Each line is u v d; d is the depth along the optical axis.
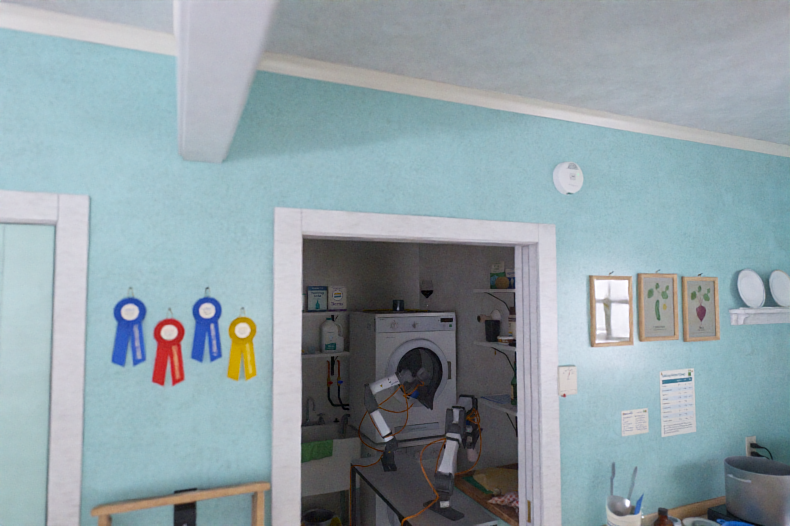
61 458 1.301
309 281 3.797
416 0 1.283
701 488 2.241
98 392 1.355
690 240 2.292
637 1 1.291
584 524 1.975
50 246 1.330
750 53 1.576
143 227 1.417
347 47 1.529
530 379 1.960
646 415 2.130
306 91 1.621
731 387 2.352
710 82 1.794
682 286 2.252
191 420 1.441
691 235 2.296
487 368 3.217
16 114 1.313
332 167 1.643
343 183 1.655
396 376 2.769
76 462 1.314
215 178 1.499
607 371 2.060
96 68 1.390
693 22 1.393
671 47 1.535
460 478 2.548
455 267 3.613
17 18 1.313
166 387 1.420
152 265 1.421
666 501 2.154
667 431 2.173
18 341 1.293
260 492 1.381
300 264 1.570
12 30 1.319
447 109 1.824
